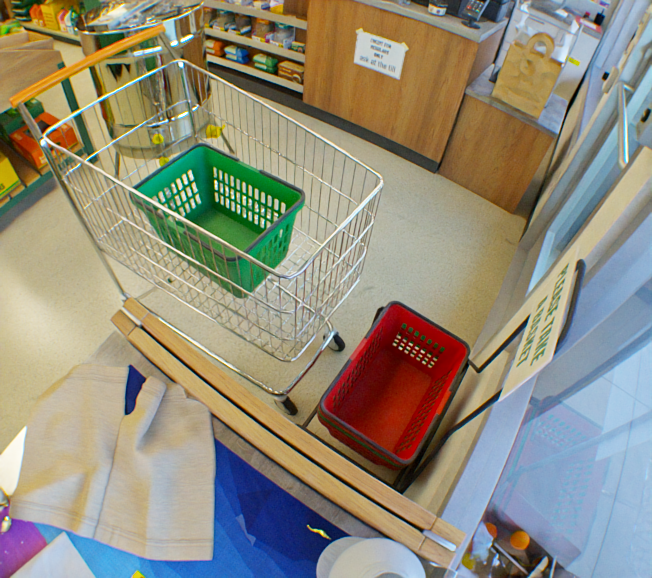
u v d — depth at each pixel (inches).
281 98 99.14
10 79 52.32
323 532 17.48
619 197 25.98
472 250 77.32
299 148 89.89
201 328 61.40
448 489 33.23
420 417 44.83
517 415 32.51
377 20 68.90
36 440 17.82
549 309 24.85
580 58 96.58
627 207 23.45
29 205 72.61
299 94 97.71
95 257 66.73
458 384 56.97
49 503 15.92
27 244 66.67
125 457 18.26
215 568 16.08
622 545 46.64
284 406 52.71
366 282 69.90
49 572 14.13
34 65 55.06
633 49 42.02
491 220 83.27
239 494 18.31
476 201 86.27
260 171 40.70
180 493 17.74
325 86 88.10
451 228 80.12
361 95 84.66
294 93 97.82
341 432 40.45
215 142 88.72
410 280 71.22
